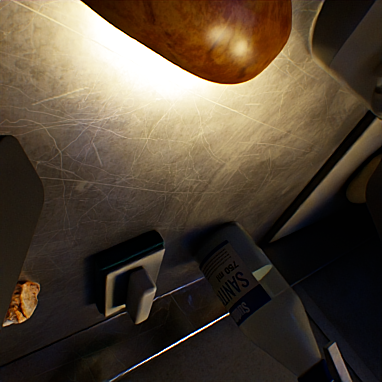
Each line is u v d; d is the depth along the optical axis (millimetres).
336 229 783
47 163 185
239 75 135
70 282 304
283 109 285
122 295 341
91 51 151
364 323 626
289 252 665
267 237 645
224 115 244
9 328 305
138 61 169
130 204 263
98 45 151
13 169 67
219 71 128
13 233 67
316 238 730
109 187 232
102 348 407
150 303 319
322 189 565
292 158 378
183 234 367
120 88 175
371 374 549
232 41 116
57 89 156
